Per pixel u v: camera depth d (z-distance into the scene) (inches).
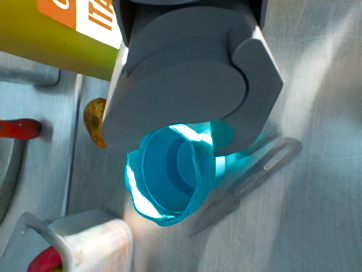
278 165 7.74
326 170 6.90
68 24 7.18
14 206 24.21
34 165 22.77
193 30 2.86
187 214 6.35
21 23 6.75
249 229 8.32
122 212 13.32
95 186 15.43
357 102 6.59
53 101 20.93
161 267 11.05
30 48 8.10
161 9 2.75
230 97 3.39
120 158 13.78
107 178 14.55
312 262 7.14
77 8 7.39
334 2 7.17
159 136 8.98
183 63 2.73
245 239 8.40
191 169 9.98
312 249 7.12
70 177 18.51
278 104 7.89
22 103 25.93
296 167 7.42
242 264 8.44
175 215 7.50
